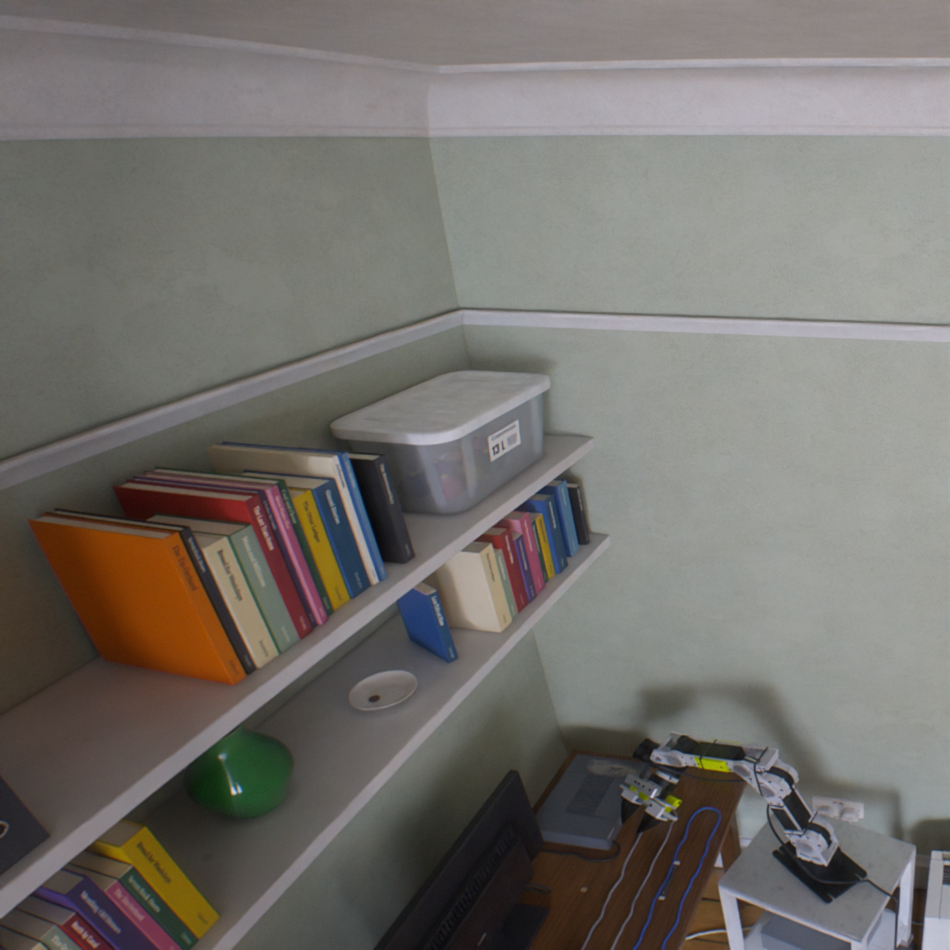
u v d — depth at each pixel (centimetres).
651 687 205.4
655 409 171.2
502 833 150.8
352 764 110.2
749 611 190.7
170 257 101.9
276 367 121.1
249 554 90.9
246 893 85.9
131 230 96.0
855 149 144.9
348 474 107.0
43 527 82.3
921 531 175.9
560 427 175.8
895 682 194.8
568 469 180.1
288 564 97.3
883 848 185.3
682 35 99.9
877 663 192.9
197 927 78.3
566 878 166.2
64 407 88.6
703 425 171.4
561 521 171.0
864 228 150.5
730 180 149.7
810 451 170.9
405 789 151.8
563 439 173.6
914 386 162.2
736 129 144.2
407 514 136.0
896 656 191.3
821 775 212.1
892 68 127.9
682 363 166.0
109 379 94.3
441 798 163.4
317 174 126.3
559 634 201.5
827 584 184.7
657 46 110.8
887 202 148.1
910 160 144.6
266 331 118.8
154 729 79.9
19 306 82.8
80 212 89.1
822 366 162.7
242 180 112.2
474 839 143.0
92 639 89.5
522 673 197.3
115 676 88.2
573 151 150.8
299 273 124.5
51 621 86.2
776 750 171.6
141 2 66.2
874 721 201.2
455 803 168.4
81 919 65.0
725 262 156.2
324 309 130.3
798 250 153.6
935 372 160.5
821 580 184.4
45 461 85.1
